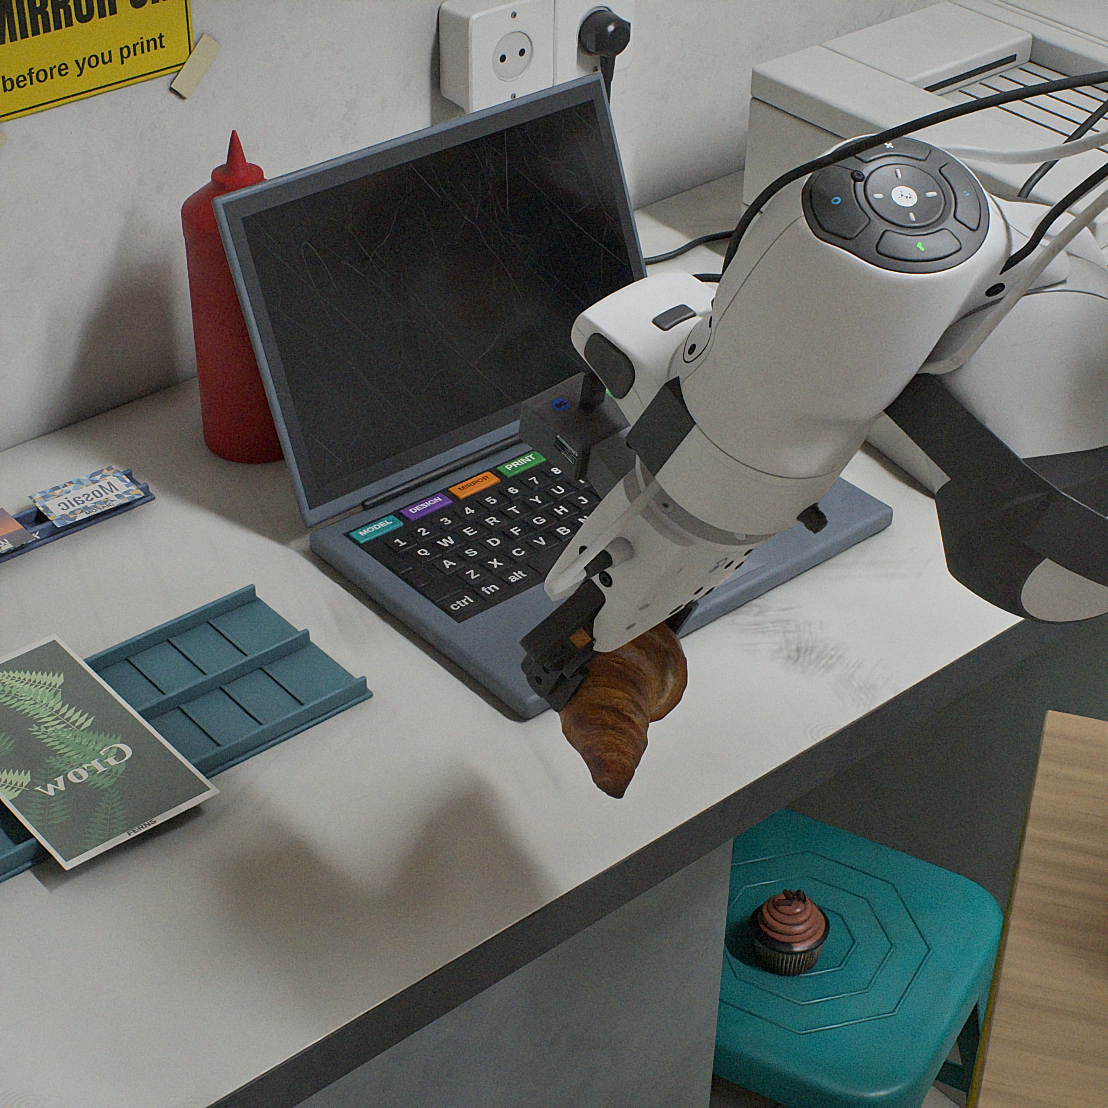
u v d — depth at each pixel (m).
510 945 1.144
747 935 1.767
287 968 1.110
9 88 1.380
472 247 1.454
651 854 1.196
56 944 1.122
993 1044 1.088
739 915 1.786
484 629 1.321
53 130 1.420
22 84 1.385
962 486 0.820
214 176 1.405
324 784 1.228
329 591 1.381
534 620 1.329
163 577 1.391
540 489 1.449
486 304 1.466
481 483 1.450
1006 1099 1.059
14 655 1.294
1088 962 1.136
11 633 1.340
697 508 0.903
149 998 1.092
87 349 1.524
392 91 1.600
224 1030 1.075
